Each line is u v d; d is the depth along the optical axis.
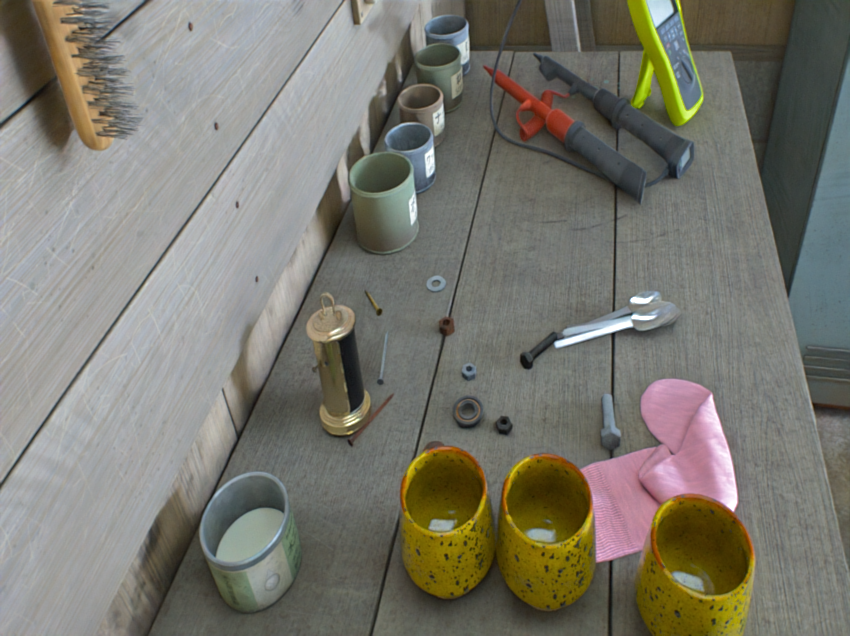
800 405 0.689
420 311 0.841
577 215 0.943
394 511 0.652
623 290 0.830
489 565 0.571
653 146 1.003
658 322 0.762
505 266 0.884
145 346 0.544
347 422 0.709
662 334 0.774
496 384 0.748
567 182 1.000
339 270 0.913
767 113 1.789
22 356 0.426
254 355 0.763
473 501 0.612
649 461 0.650
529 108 1.095
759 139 1.830
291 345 0.823
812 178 1.423
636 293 0.824
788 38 1.665
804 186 1.475
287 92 0.765
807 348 1.604
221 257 0.647
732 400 0.702
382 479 0.678
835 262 1.476
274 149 0.741
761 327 0.766
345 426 0.708
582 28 1.721
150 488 0.562
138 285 0.532
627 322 0.769
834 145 1.345
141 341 0.539
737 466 0.649
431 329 0.817
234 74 0.653
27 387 0.431
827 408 1.745
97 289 0.488
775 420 0.680
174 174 0.569
